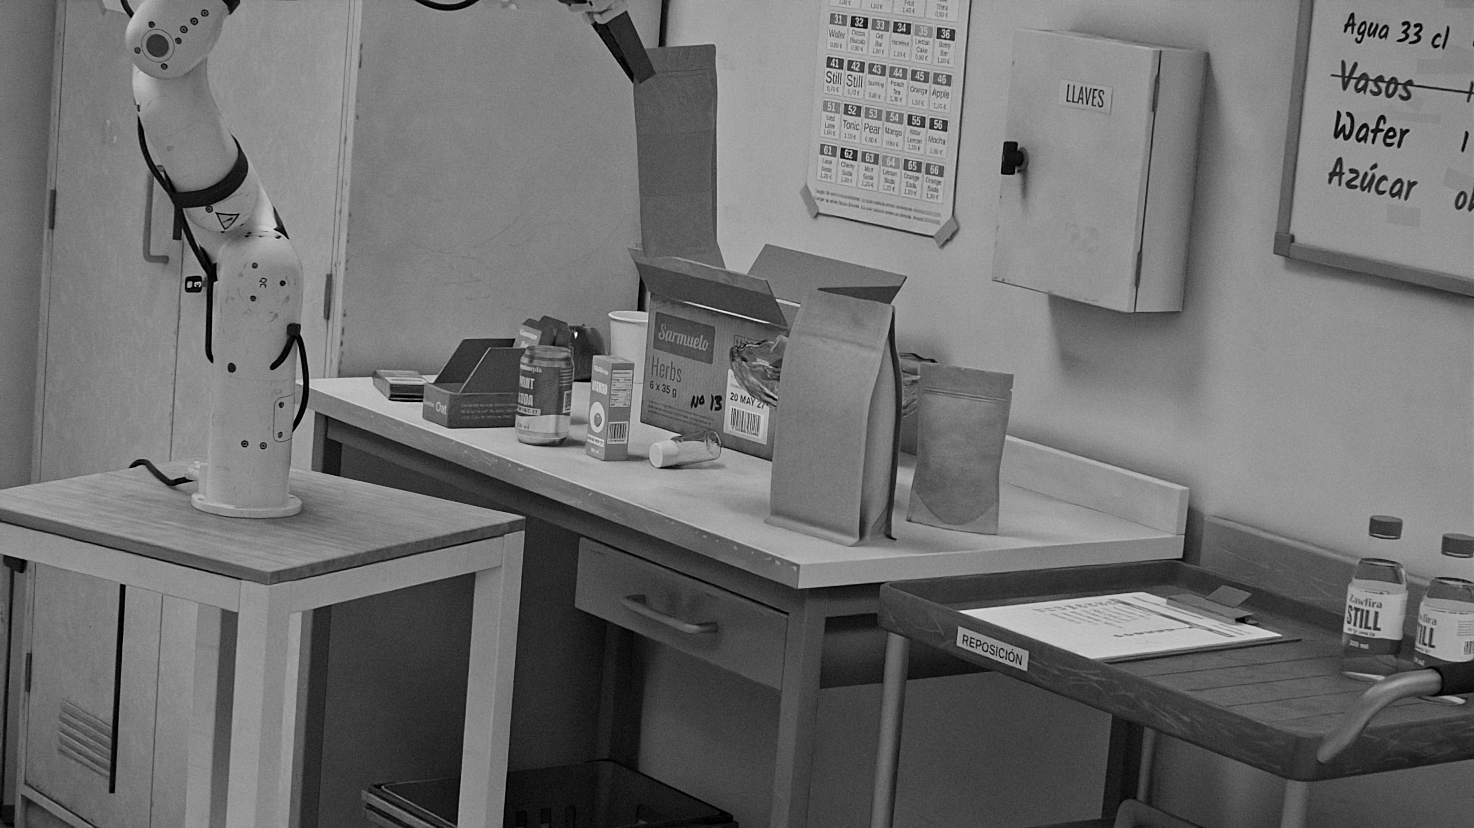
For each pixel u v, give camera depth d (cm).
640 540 402.9
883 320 383.2
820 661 380.3
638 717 499.6
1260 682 354.2
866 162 454.0
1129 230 402.4
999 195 420.5
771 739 474.6
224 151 393.8
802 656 378.7
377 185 465.4
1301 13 389.4
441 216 472.2
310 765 467.2
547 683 496.5
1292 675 358.3
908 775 451.4
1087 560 398.3
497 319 480.4
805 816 383.0
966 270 439.2
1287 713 342.1
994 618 370.8
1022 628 367.2
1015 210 418.2
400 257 469.5
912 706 450.3
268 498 400.7
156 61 382.7
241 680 376.6
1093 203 407.2
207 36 382.1
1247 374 400.1
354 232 464.6
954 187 440.2
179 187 394.6
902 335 449.7
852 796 460.8
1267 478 398.0
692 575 394.9
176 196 393.7
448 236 473.4
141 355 512.0
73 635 532.9
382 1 460.8
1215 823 406.4
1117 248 404.1
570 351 428.7
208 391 495.8
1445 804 377.7
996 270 421.3
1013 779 434.9
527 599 491.8
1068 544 396.1
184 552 379.2
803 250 465.8
